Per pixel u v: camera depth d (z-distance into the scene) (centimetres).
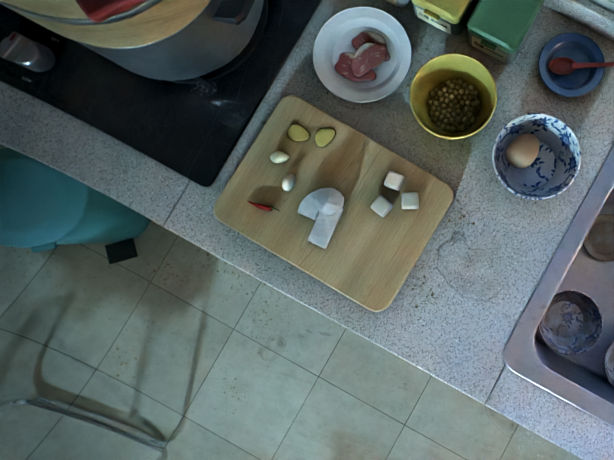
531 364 77.0
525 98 80.4
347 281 76.0
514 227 78.9
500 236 78.8
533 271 78.4
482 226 78.9
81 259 161.9
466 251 78.7
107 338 160.0
